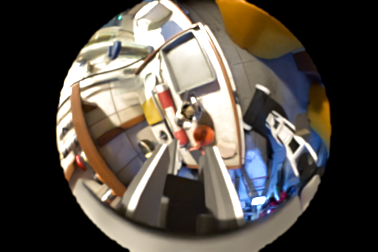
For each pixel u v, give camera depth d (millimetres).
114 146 333
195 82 296
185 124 248
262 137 1088
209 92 298
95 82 198
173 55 265
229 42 670
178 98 359
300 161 178
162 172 54
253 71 759
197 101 246
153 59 303
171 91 355
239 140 310
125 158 380
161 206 51
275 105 696
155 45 355
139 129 502
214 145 398
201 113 259
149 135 569
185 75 295
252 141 1193
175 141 123
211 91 294
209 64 220
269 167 998
